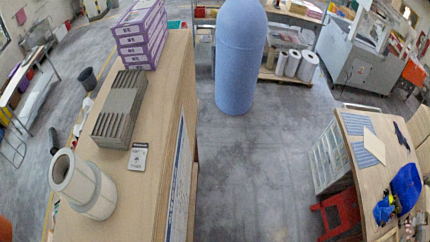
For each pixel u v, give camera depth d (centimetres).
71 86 227.6
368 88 192.3
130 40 39.4
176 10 346.2
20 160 150.3
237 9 111.3
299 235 117.5
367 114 91.0
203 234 124.8
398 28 100.0
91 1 330.6
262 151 163.1
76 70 250.9
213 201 139.5
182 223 48.9
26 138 172.2
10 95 122.9
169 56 50.5
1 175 129.3
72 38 336.5
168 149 34.0
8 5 142.0
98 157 32.8
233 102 171.6
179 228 43.9
